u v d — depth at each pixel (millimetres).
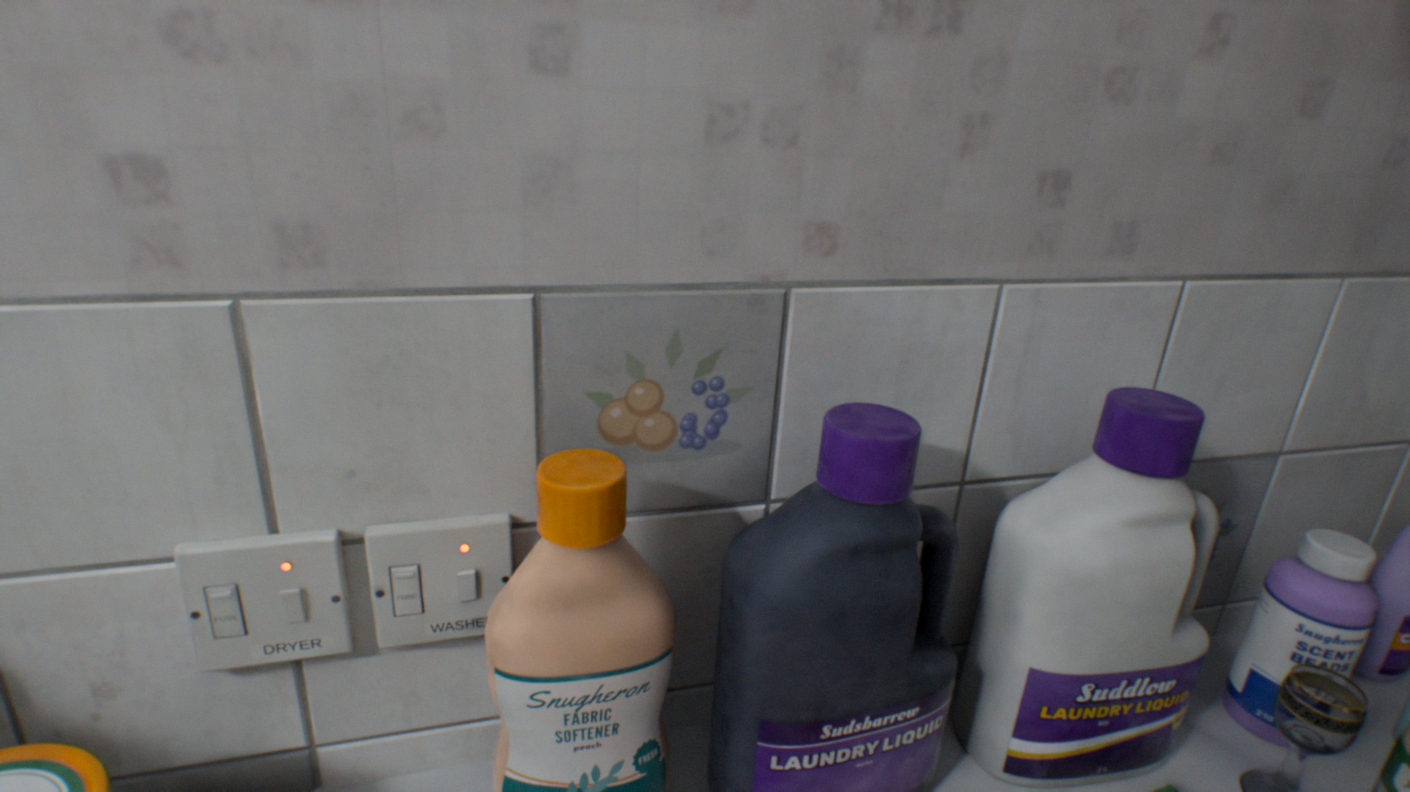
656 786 493
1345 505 714
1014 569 522
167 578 453
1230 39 510
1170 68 506
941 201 500
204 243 400
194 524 446
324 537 458
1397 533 751
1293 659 588
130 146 376
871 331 515
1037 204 519
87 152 372
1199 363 601
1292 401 644
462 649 524
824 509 460
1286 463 671
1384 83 556
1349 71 544
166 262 398
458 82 402
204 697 488
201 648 462
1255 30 512
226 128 383
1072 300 547
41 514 422
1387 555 682
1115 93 503
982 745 569
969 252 519
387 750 539
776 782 488
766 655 455
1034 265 536
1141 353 582
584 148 431
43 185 373
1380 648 678
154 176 383
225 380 421
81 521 429
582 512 408
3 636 441
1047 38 477
